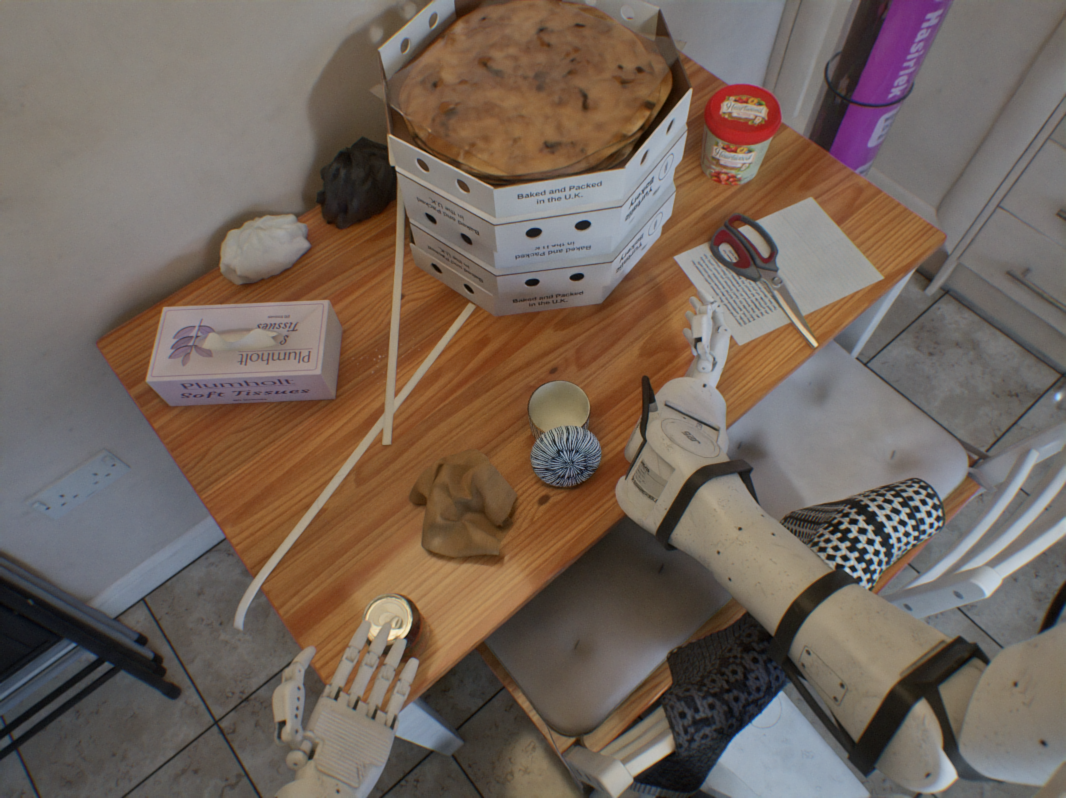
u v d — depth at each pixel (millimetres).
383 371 1079
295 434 1037
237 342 1016
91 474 1322
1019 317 1883
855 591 643
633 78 977
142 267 1112
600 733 1121
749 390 1047
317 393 1043
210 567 1711
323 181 1229
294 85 1073
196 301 1146
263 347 1026
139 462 1398
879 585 1209
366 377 1076
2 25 796
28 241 972
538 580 933
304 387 1027
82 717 1573
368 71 1141
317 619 920
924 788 565
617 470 998
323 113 1138
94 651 1370
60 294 1054
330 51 1074
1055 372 1876
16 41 814
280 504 990
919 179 1810
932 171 1770
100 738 1553
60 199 962
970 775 541
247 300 1144
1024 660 498
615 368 1070
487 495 933
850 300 1111
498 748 1520
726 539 697
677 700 745
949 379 1876
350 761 662
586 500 980
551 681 1120
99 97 909
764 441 1279
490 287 1060
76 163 945
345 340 1106
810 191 1210
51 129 898
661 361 1073
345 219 1190
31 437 1192
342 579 942
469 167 934
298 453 1024
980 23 1492
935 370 1889
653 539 1216
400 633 815
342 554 956
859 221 1179
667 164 996
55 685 1604
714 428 856
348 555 956
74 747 1547
